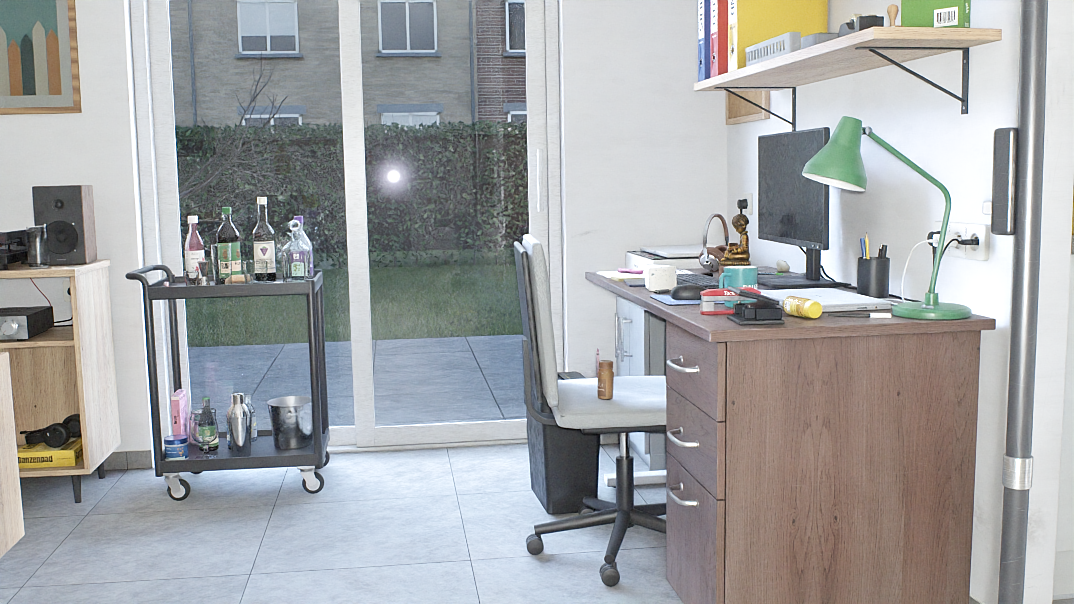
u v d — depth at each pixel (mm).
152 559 2884
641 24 3889
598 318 4002
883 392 2187
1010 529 961
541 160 3929
